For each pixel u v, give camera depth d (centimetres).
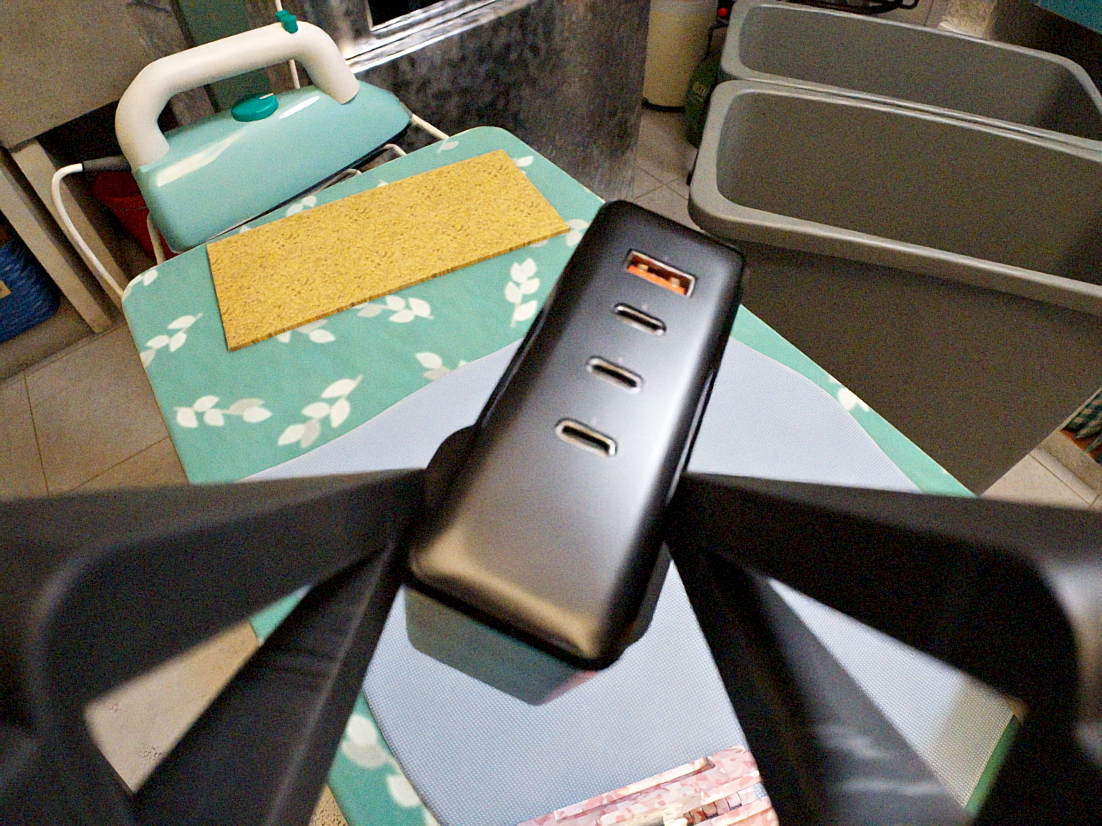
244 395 41.8
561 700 30.0
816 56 87.6
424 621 9.4
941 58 82.0
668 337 10.9
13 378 164.6
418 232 50.6
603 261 11.6
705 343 11.0
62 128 178.4
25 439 151.7
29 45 116.8
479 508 8.7
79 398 159.1
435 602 8.2
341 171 58.8
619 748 28.6
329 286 47.2
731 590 8.2
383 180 55.9
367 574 8.4
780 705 6.7
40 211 152.2
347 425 40.1
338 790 27.9
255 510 5.1
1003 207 69.5
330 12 70.0
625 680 30.5
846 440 38.1
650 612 12.4
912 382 65.2
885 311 59.0
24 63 118.5
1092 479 131.8
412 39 78.0
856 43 84.5
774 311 64.0
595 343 10.6
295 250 49.9
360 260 48.8
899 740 6.2
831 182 74.8
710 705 29.6
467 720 29.5
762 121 71.1
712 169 59.0
